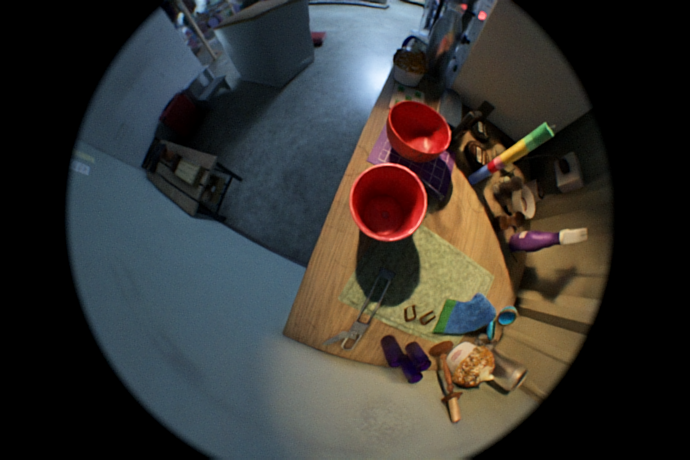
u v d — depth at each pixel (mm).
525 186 291
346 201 339
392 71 401
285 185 1298
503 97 248
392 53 1571
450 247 312
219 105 1519
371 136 360
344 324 301
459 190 335
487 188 333
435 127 304
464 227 321
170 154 831
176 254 348
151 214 435
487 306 240
